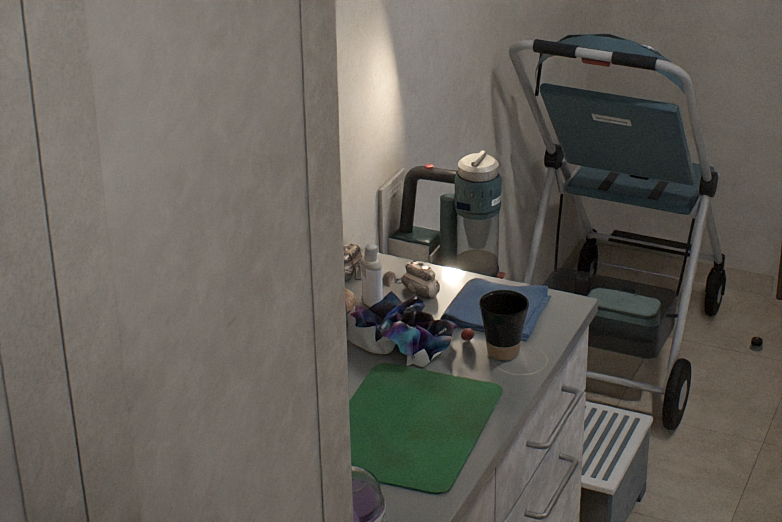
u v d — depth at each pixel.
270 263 1.581
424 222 3.495
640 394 4.098
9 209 1.151
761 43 4.271
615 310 3.998
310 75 1.591
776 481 3.746
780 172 4.399
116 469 1.355
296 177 1.605
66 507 1.288
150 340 1.381
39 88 1.161
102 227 1.274
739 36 4.289
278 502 1.693
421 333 2.623
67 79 1.194
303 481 1.747
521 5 3.874
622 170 4.061
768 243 4.502
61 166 1.205
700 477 3.764
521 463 2.568
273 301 1.602
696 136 3.761
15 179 1.152
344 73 2.969
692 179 3.986
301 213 1.630
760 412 4.017
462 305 2.746
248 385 1.579
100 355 1.302
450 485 2.292
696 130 3.733
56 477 1.267
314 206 1.651
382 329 2.650
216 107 1.425
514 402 2.499
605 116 3.809
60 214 1.214
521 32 3.908
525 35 3.941
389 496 2.273
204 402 1.495
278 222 1.583
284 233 1.600
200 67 1.386
